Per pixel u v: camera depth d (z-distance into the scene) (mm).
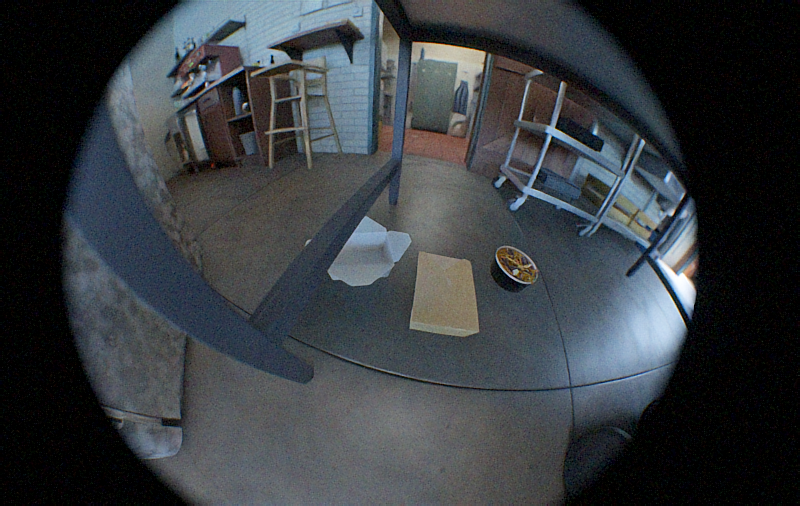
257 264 510
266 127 1148
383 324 399
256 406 230
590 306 394
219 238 598
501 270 459
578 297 431
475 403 258
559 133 466
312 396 269
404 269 527
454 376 306
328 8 609
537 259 581
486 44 272
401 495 131
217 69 769
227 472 105
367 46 847
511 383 276
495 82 776
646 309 300
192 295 77
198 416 169
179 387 176
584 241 726
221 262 502
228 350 107
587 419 144
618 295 407
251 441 174
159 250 53
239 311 384
